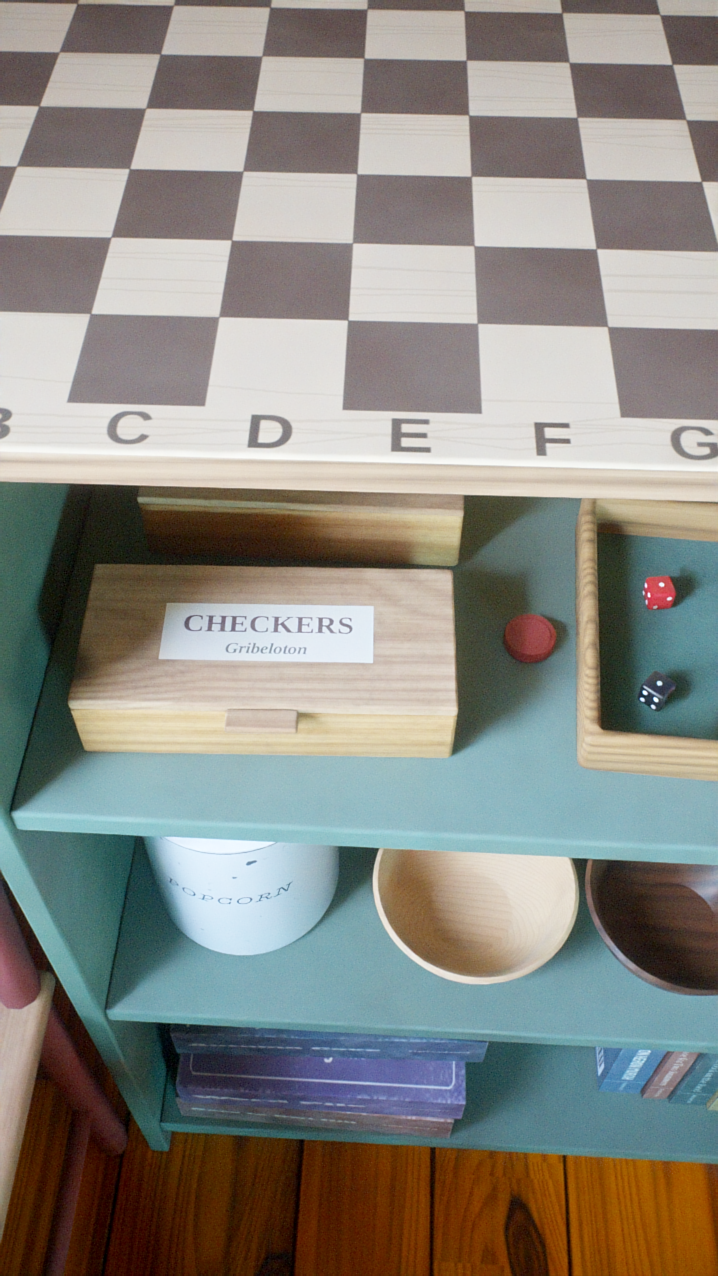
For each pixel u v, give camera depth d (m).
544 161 0.415
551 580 0.759
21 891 0.730
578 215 0.395
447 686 0.646
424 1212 1.211
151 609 0.678
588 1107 1.187
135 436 0.331
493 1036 0.908
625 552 0.763
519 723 0.693
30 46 0.464
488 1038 0.912
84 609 0.744
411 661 0.656
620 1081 1.166
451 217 0.395
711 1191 1.223
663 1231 1.200
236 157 0.416
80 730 0.662
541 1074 1.206
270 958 0.938
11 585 0.646
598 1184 1.227
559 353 0.353
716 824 0.653
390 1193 1.221
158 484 0.337
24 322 0.361
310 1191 1.223
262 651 0.660
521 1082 1.201
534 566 0.766
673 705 0.692
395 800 0.662
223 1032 1.067
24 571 0.668
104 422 0.335
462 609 0.744
